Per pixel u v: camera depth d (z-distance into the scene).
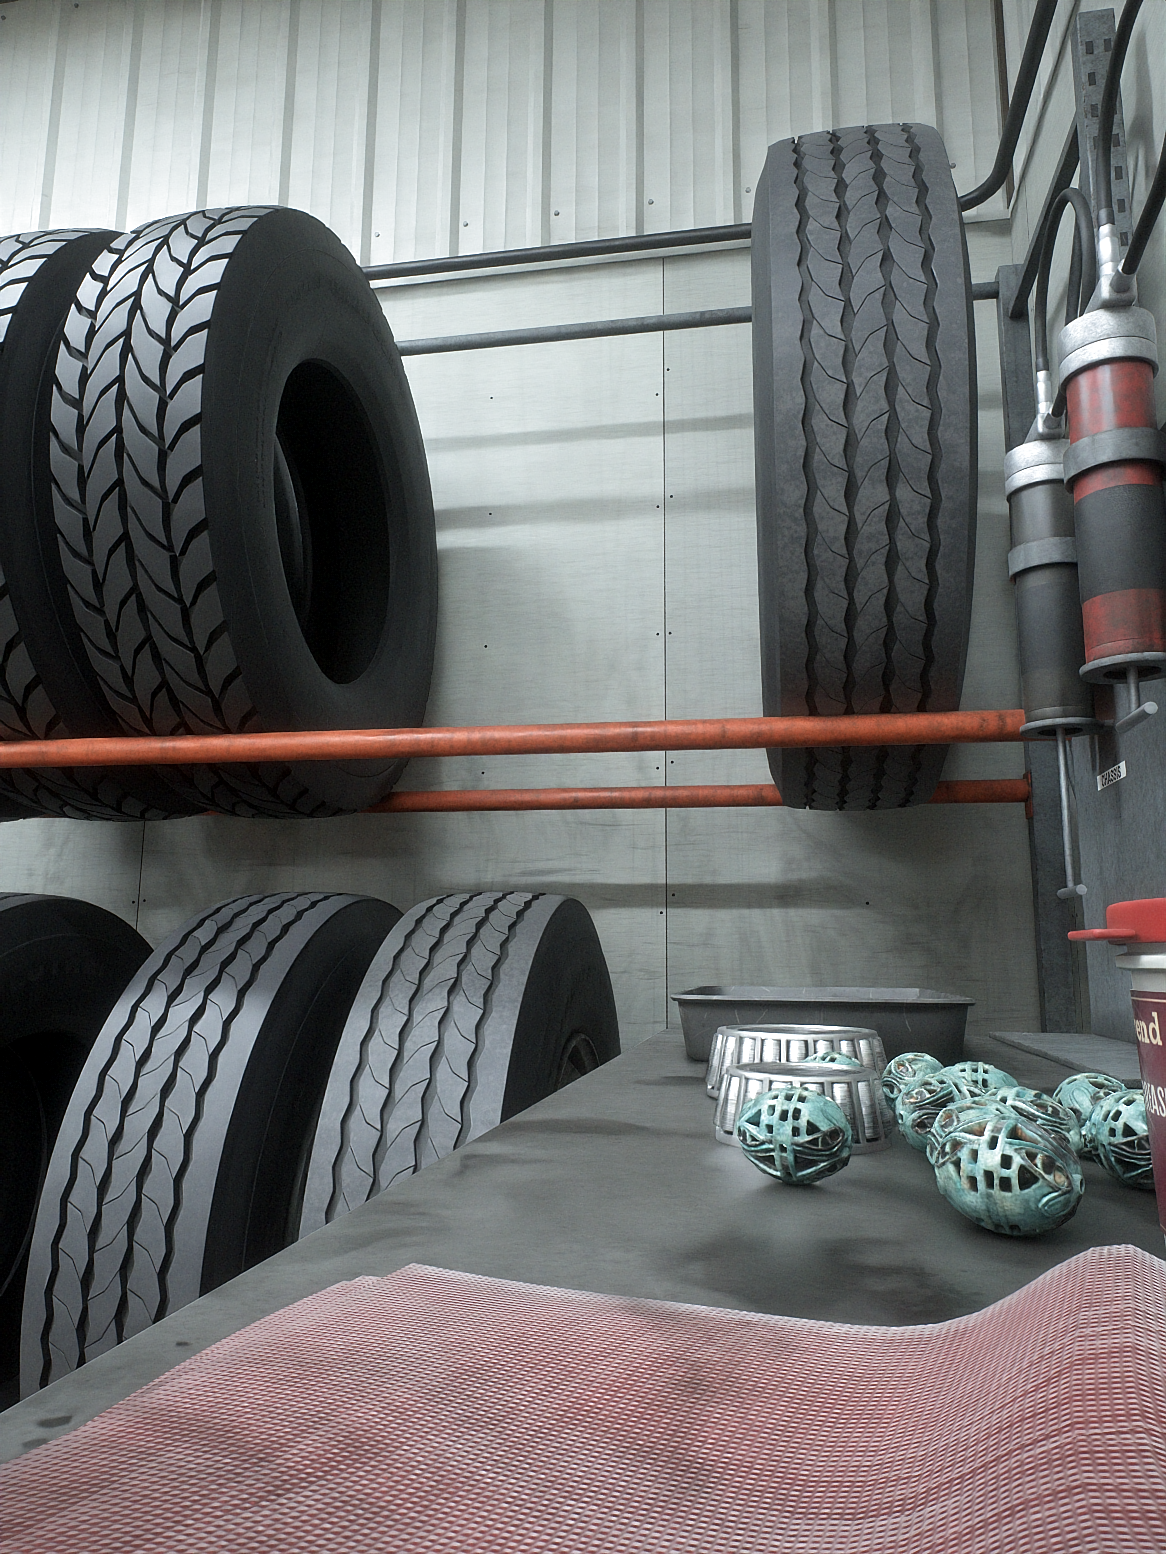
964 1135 0.315
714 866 2.279
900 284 1.294
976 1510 0.127
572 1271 0.272
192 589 1.491
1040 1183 0.298
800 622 1.379
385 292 2.663
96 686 1.707
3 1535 0.131
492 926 1.537
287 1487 0.145
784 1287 0.260
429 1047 1.344
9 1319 2.100
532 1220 0.324
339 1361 0.188
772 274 1.342
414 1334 0.202
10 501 1.546
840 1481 0.149
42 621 1.601
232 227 1.599
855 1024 0.804
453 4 2.769
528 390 2.546
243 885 2.470
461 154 2.712
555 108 2.683
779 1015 0.814
